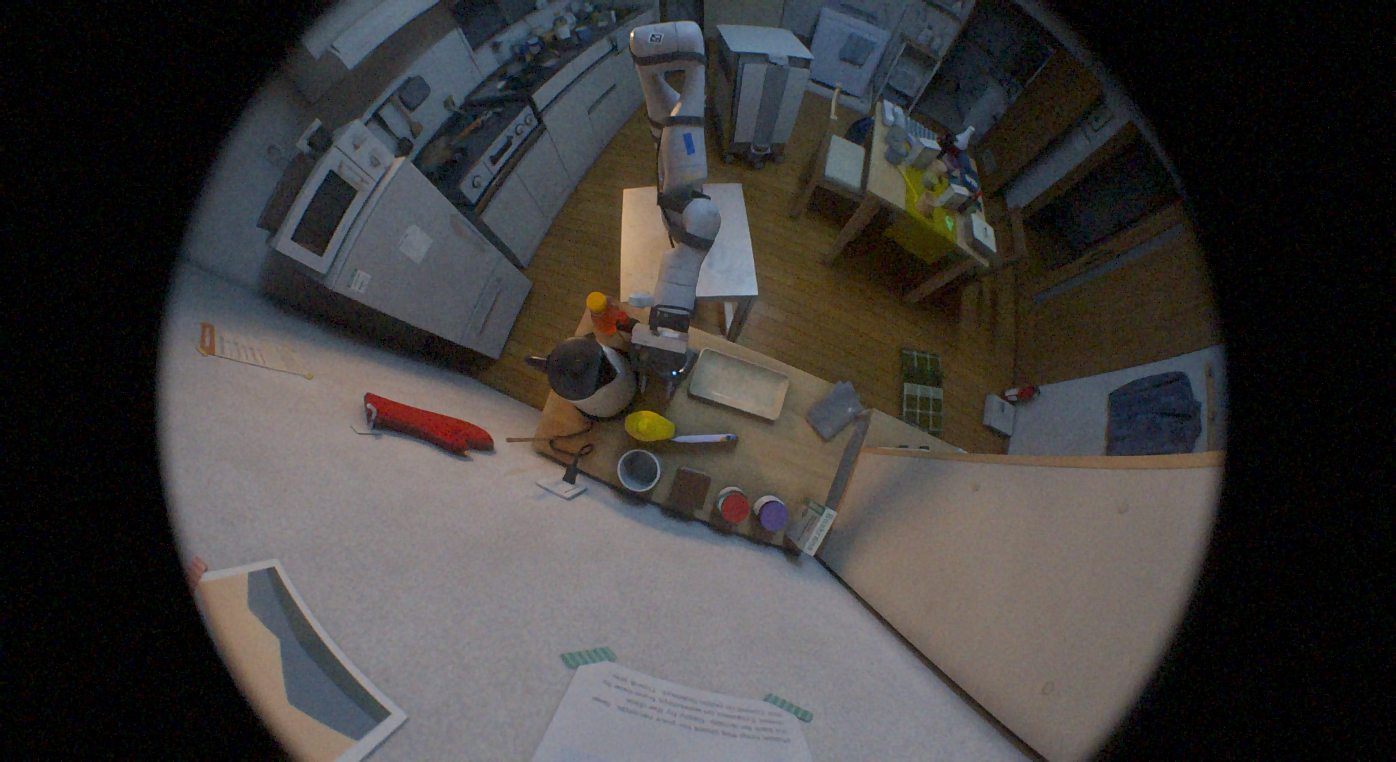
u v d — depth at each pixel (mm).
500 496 423
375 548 169
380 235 638
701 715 166
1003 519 276
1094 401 870
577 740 111
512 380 1668
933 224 1025
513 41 892
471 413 834
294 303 620
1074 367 1077
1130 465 102
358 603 109
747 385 771
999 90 1284
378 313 1177
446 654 127
